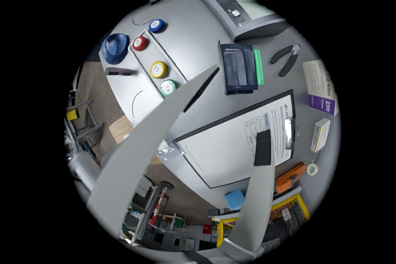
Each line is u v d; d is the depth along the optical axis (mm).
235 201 273
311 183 263
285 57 107
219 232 425
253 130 184
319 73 66
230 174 248
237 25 79
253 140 194
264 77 138
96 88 897
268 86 144
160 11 80
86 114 1178
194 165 242
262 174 52
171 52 133
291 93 136
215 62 138
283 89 140
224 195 315
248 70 116
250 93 149
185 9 82
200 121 190
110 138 1351
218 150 213
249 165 228
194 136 203
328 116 129
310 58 82
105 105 1038
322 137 137
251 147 203
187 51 132
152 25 90
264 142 64
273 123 171
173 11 84
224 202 349
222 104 171
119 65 140
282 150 199
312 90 107
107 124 1206
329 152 140
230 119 180
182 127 200
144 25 96
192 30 110
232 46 101
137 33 105
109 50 106
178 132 206
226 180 262
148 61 137
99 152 1733
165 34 113
